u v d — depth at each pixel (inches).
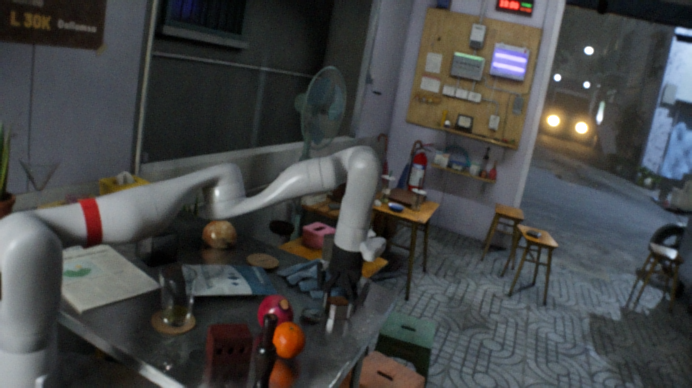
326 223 152.98
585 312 133.79
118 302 37.17
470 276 144.81
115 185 55.73
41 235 25.60
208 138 142.15
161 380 30.52
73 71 56.85
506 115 172.46
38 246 25.41
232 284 41.99
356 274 41.66
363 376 66.40
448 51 178.85
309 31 184.38
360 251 40.76
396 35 174.03
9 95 49.69
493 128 174.17
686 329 134.81
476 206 182.45
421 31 182.55
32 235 25.18
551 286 149.69
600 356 108.83
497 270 154.71
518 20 167.92
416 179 183.80
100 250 44.51
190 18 120.10
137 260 44.92
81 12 55.61
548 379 95.22
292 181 38.57
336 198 132.79
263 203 38.84
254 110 162.10
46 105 54.40
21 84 50.73
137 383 34.46
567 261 180.18
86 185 63.03
